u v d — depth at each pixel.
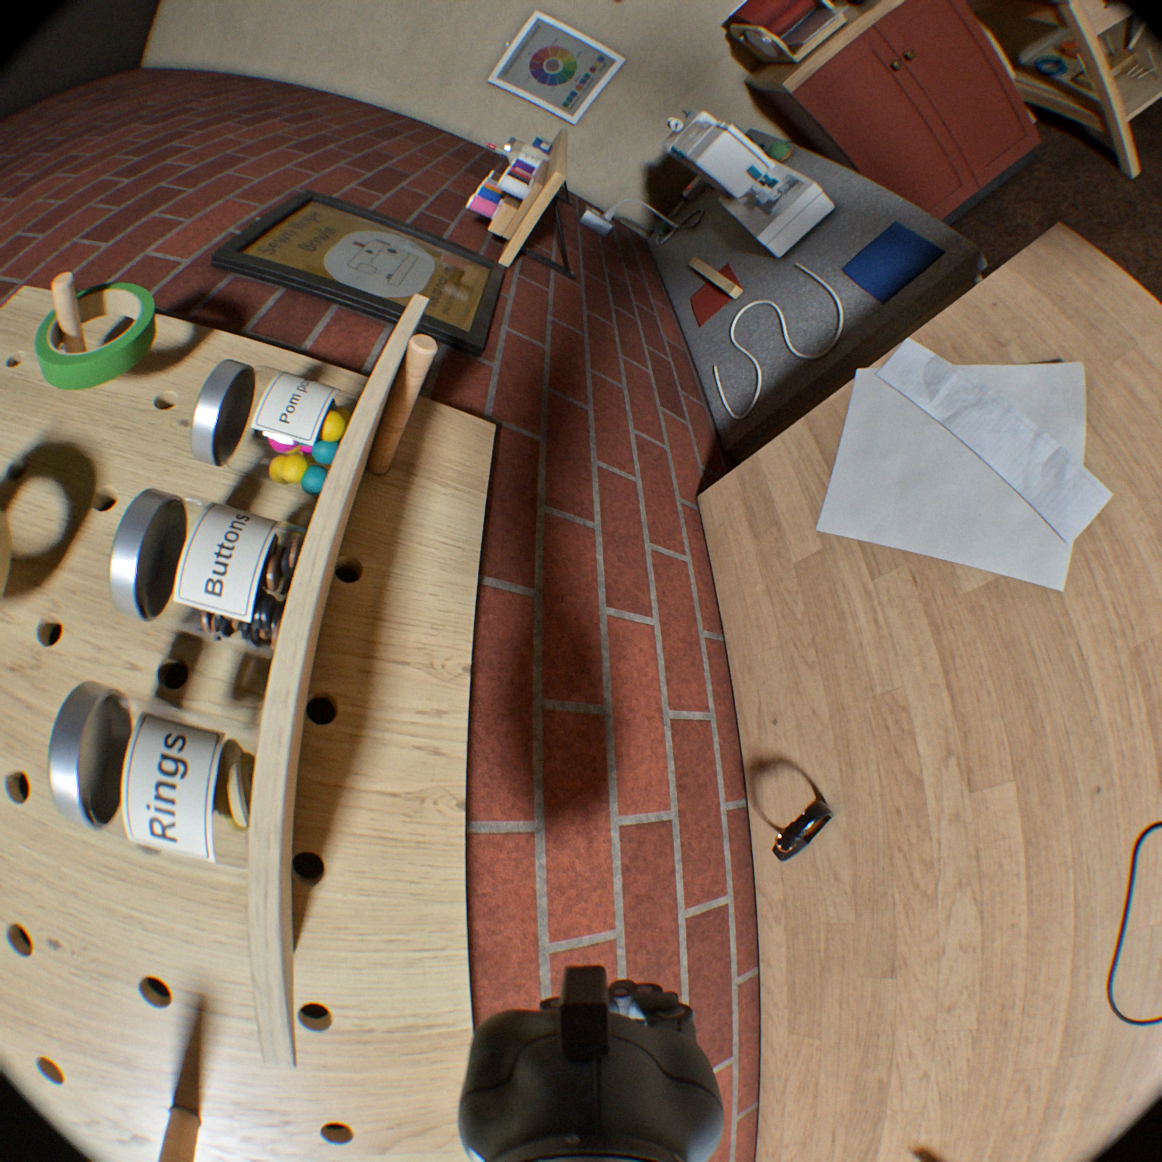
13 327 0.128
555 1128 0.056
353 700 0.251
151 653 0.180
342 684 0.251
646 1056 0.083
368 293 0.433
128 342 0.170
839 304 0.615
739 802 0.445
